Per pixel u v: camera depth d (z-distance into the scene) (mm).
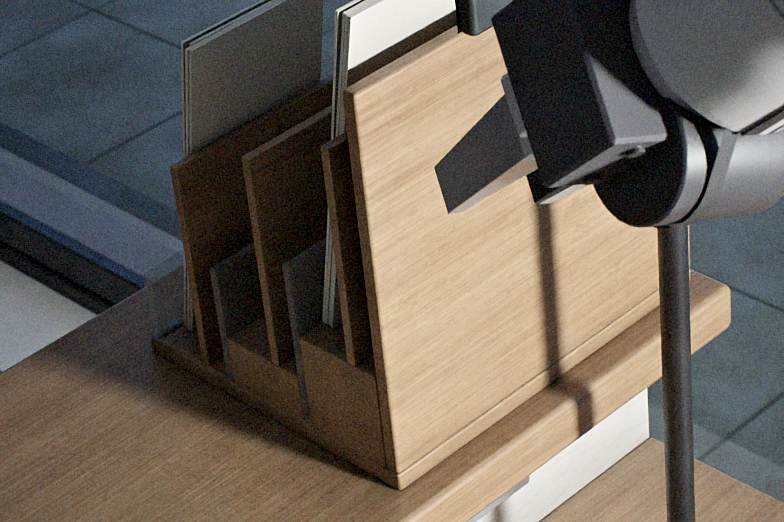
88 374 1380
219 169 1301
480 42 1179
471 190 837
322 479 1279
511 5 772
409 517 1247
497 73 1198
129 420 1339
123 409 1348
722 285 1397
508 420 1307
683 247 1211
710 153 754
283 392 1304
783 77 718
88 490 1289
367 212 1163
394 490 1265
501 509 1429
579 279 1315
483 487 1282
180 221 1299
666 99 753
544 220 1271
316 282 1293
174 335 1381
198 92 1266
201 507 1268
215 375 1351
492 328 1271
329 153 1164
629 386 1353
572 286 1312
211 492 1278
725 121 743
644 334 1363
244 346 1314
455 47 1167
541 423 1304
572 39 748
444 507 1262
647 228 1347
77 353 1399
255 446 1308
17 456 1321
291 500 1266
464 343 1258
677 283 1222
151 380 1370
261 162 1227
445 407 1265
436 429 1266
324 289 1255
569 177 763
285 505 1263
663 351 1253
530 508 1452
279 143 1232
